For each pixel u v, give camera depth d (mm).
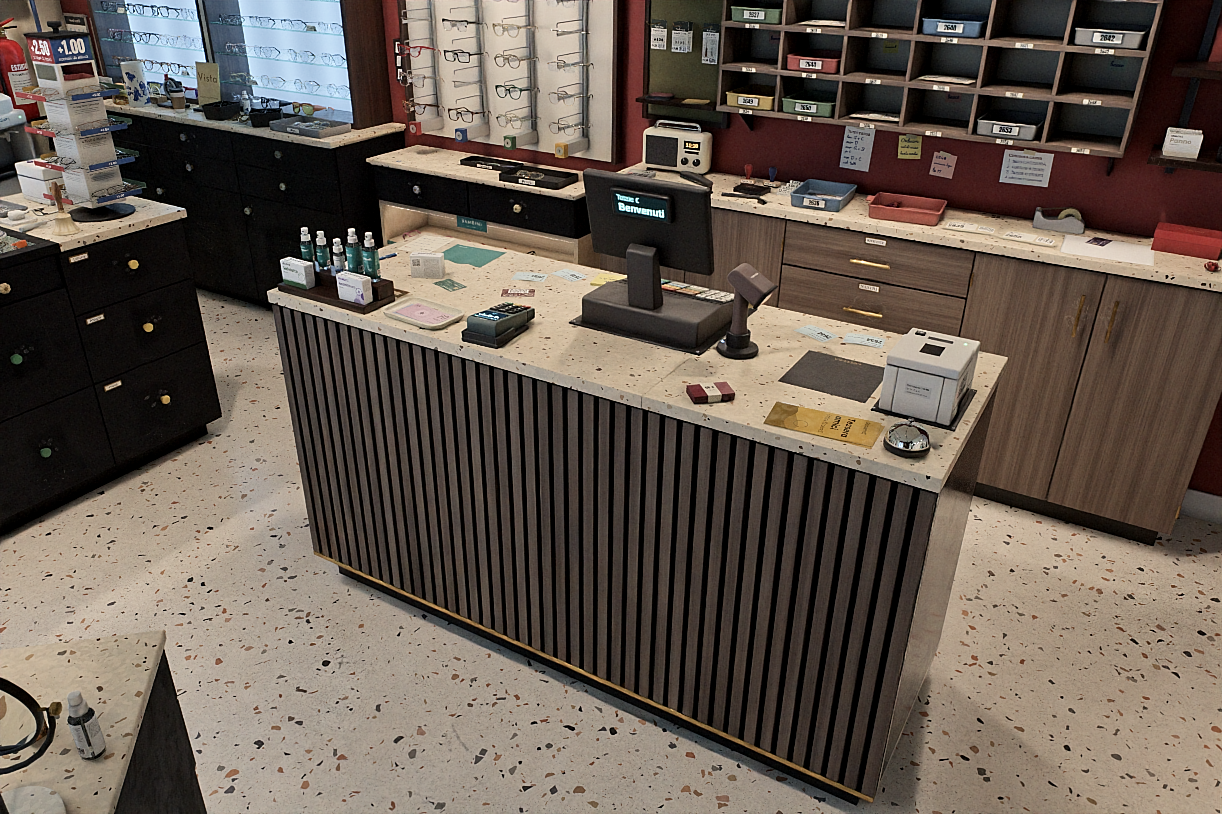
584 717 2356
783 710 2063
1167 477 2858
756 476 1849
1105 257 2735
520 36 3775
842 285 3151
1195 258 2740
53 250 2845
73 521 3076
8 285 2737
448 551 2454
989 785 2187
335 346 2357
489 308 2187
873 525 1755
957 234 2917
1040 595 2806
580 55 3651
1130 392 2815
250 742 2271
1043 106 2919
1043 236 2877
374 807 2111
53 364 2937
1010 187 3074
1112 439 2897
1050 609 2749
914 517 1725
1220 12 2614
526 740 2288
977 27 2722
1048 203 3035
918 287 3020
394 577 2628
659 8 3425
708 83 3442
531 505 2218
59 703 1099
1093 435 2922
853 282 3127
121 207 3152
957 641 2622
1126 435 2871
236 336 4423
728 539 1951
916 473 1662
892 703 1901
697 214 1992
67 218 2917
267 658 2526
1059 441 2984
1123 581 2870
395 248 2723
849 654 1906
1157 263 2695
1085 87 2824
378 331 2246
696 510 1963
